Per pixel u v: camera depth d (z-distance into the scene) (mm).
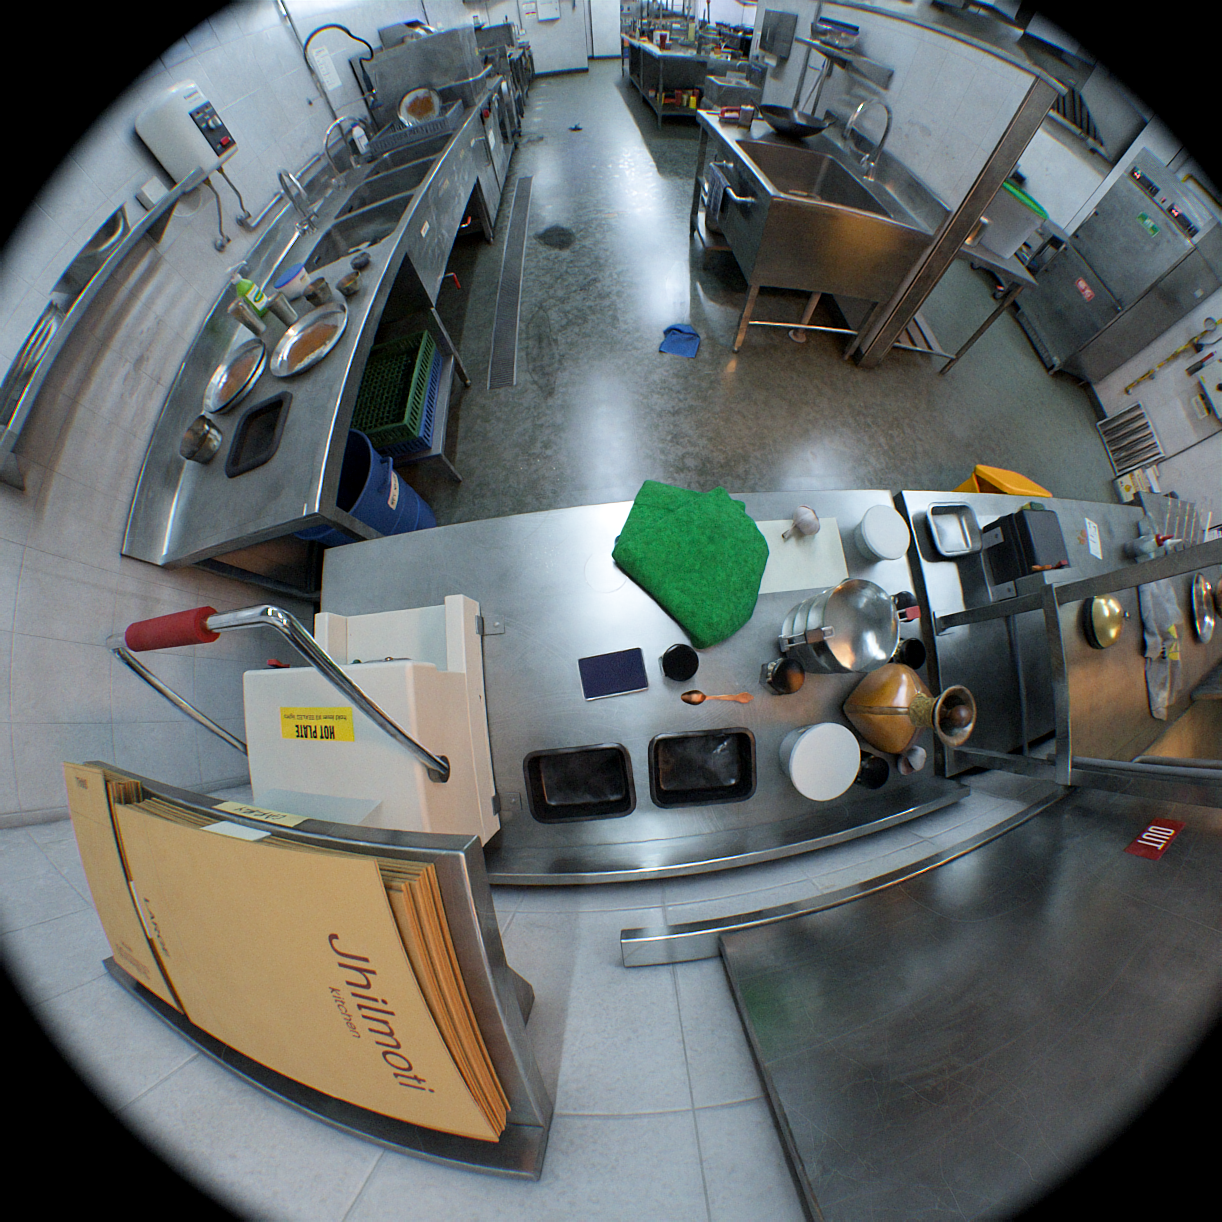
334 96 666
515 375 1702
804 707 605
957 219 735
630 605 636
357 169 1060
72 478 341
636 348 1721
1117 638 303
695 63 2022
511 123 2226
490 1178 72
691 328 1692
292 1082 91
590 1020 233
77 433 329
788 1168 72
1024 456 1644
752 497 666
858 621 517
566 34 2338
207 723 318
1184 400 848
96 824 109
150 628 182
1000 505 667
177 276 484
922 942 212
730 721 604
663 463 1607
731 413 1651
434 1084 95
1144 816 178
